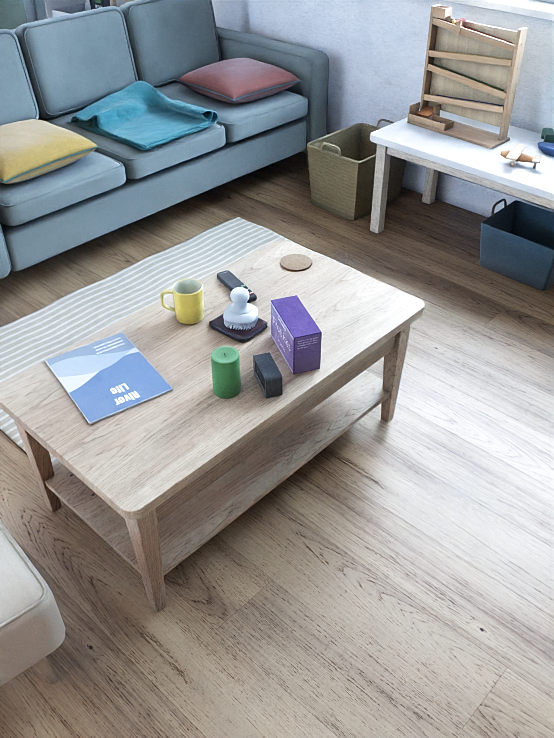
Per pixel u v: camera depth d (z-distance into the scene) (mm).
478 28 2713
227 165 3232
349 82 3514
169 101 3076
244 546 1844
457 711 1498
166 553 1670
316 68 3356
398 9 3139
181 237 3159
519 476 2031
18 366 2428
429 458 2090
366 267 2949
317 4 3424
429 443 2139
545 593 1726
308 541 1856
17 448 2127
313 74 3368
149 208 3003
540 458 2086
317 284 2034
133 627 1660
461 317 2662
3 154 2519
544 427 2190
